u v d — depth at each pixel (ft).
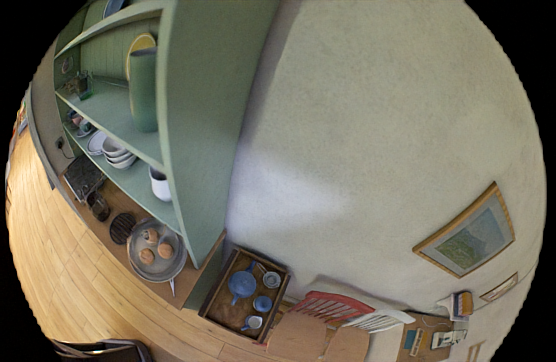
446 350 2.306
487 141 0.682
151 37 0.943
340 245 2.305
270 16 0.755
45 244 2.477
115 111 1.053
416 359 2.259
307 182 1.798
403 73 0.809
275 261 3.346
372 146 1.291
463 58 0.441
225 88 0.927
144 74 0.688
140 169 1.810
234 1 0.449
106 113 1.010
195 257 2.035
